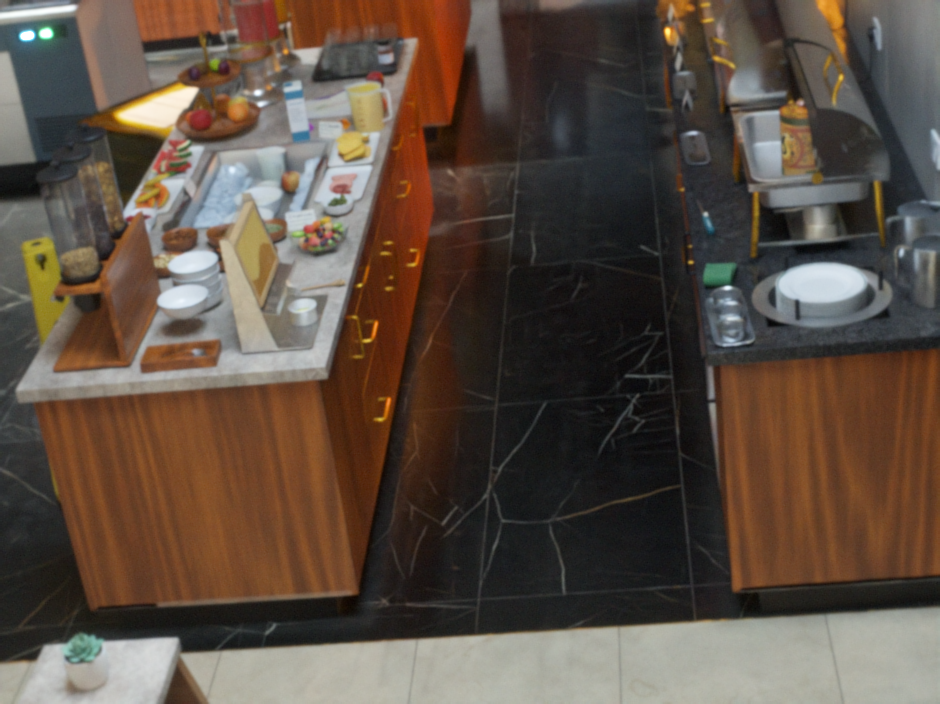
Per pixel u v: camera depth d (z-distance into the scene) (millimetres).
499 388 6355
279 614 5205
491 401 6275
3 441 6456
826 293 4689
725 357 4517
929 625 4813
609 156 8302
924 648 4726
